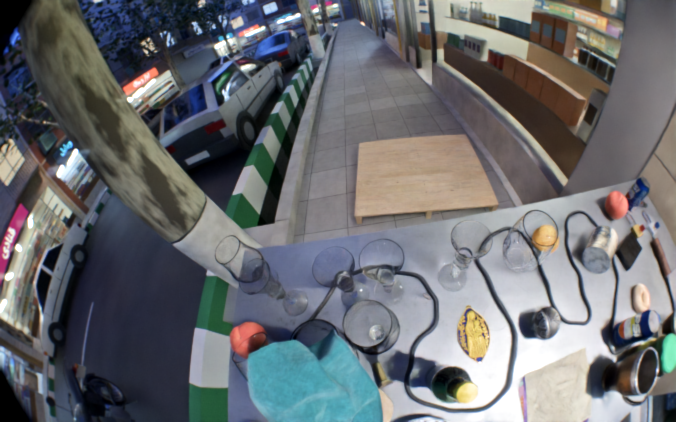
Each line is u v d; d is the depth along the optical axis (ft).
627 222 1.099
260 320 1.413
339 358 0.833
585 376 0.631
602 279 0.968
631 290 0.777
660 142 0.792
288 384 0.702
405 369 1.073
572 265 1.128
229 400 1.027
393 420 0.883
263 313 1.445
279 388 0.681
